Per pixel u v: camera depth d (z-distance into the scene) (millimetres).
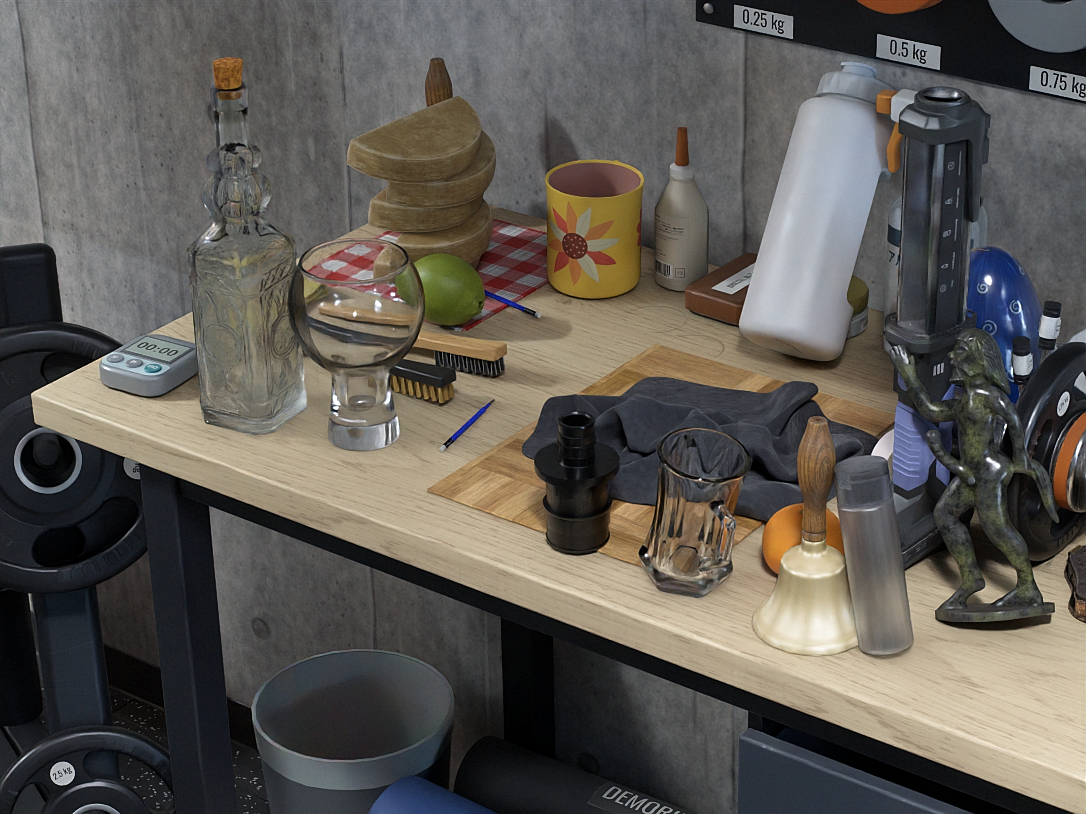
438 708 2705
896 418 1796
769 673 1715
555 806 2510
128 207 2790
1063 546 1835
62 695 2508
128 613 3080
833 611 1724
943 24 2071
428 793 2463
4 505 2401
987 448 1721
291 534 2004
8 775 2469
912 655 1718
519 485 1936
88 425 2069
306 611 2871
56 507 2409
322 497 1931
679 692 2560
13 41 2801
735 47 2214
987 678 1691
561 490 1822
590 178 2270
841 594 1727
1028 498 1789
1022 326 1870
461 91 2428
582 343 2164
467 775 2564
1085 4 1949
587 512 1828
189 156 2697
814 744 1844
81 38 2730
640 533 1867
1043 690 1677
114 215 2809
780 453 1959
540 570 1828
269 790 2641
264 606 2914
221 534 2911
